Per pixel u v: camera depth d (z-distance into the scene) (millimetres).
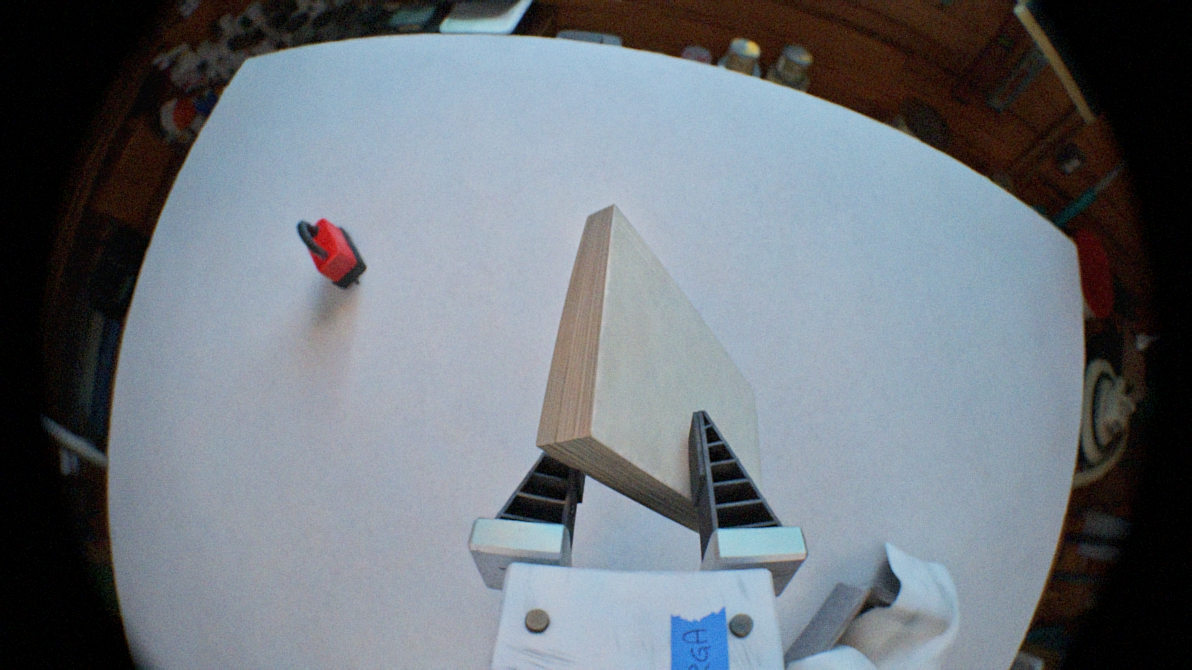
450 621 366
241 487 397
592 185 428
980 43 632
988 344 379
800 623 348
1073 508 914
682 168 427
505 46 470
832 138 426
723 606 101
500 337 408
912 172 416
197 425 413
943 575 315
